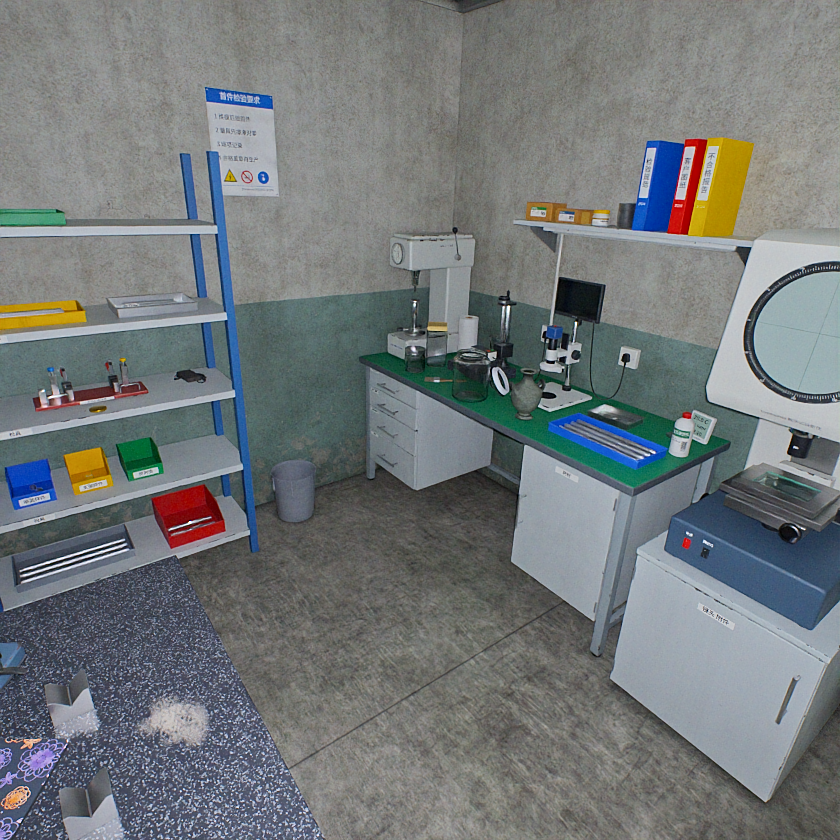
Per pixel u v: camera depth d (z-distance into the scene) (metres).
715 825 1.612
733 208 1.994
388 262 3.108
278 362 2.903
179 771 0.862
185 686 1.007
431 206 3.158
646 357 2.451
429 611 2.385
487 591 2.518
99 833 0.777
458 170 3.154
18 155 2.008
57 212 2.021
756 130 1.928
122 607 1.186
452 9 2.838
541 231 2.622
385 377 3.012
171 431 2.681
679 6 2.042
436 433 2.983
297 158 2.614
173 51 2.185
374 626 2.293
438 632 2.274
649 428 2.309
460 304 3.149
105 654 1.068
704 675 1.719
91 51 2.035
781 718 1.507
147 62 2.146
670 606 1.766
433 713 1.923
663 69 2.135
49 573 2.281
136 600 1.207
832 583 1.458
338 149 2.719
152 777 0.852
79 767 0.862
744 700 1.628
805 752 1.836
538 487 2.235
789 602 1.503
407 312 3.304
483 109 2.908
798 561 1.540
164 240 2.387
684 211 1.942
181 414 2.683
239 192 2.504
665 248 2.278
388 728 1.863
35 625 1.130
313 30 2.470
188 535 2.528
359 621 2.316
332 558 2.700
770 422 1.811
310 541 2.822
